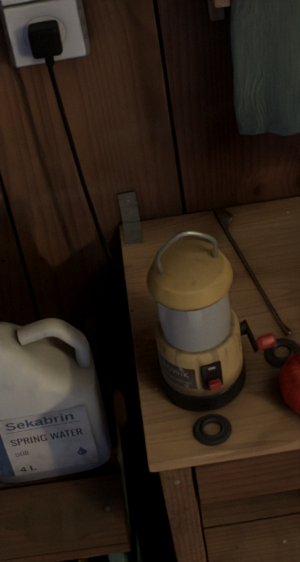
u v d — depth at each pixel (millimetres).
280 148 1645
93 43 1492
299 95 1459
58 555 1645
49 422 1625
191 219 1701
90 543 1644
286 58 1420
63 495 1701
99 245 1740
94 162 1629
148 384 1519
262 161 1658
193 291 1341
